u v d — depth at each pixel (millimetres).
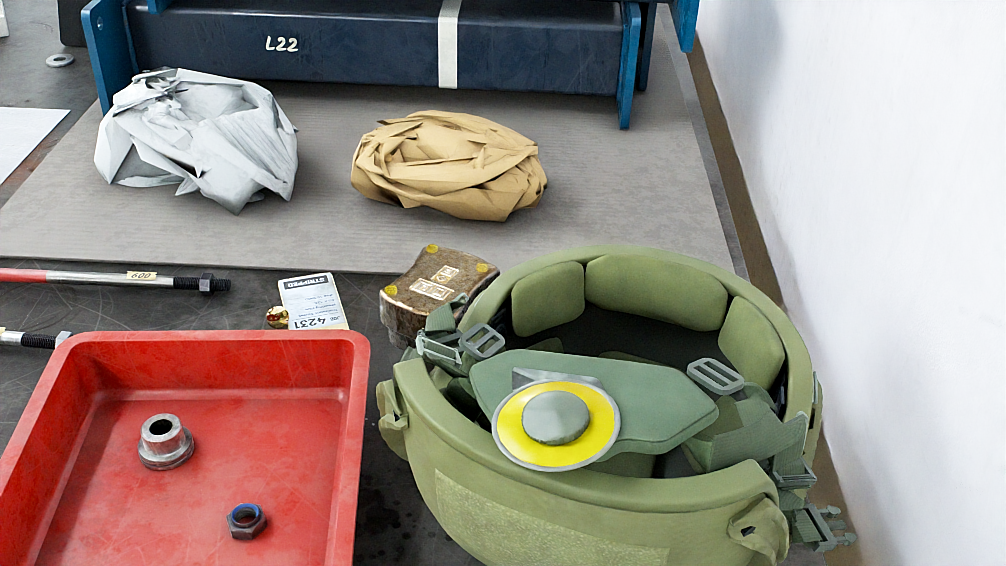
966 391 563
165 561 602
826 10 880
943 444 590
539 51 1101
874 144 740
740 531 444
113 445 683
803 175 931
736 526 436
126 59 1115
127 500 642
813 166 900
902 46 691
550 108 1159
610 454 431
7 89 1175
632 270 653
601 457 429
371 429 711
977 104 567
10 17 1377
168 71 963
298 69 1130
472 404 499
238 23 1099
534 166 918
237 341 708
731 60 1302
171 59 1130
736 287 639
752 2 1190
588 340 692
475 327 503
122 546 610
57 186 977
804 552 628
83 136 1069
